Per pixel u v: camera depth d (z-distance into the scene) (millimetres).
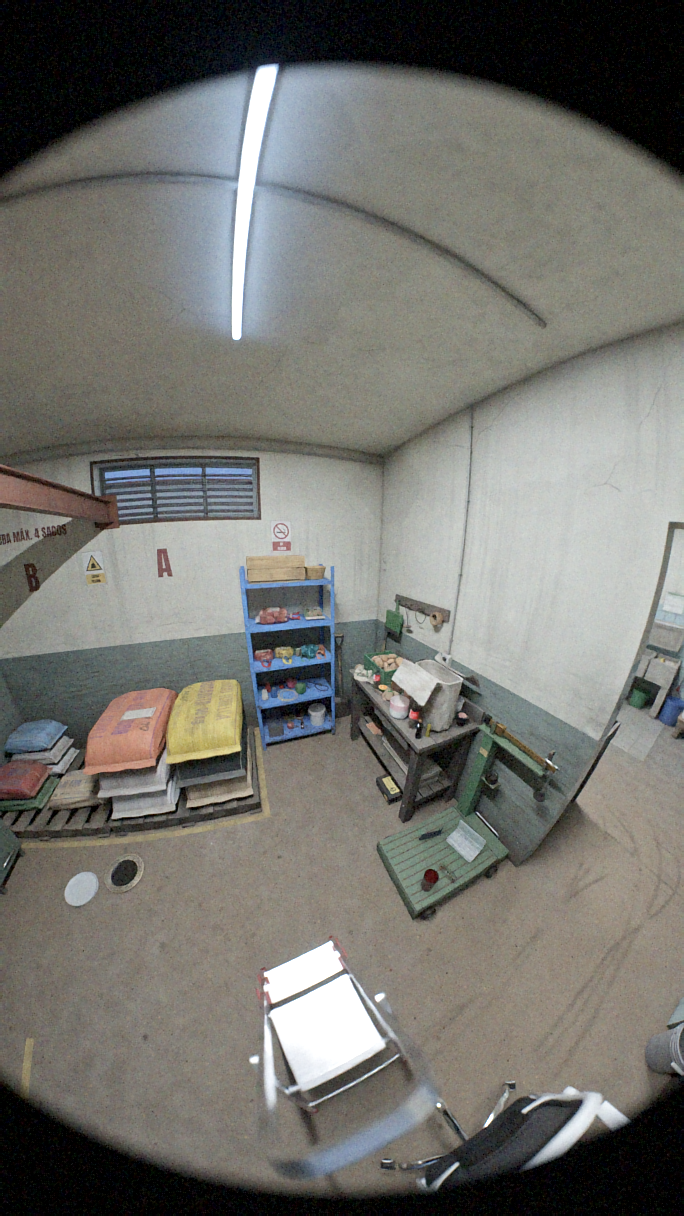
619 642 842
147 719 1568
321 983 794
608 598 870
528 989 640
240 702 1963
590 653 963
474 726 1609
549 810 1139
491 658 1520
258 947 938
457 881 1180
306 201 267
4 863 795
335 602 2694
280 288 579
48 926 685
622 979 495
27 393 704
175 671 2280
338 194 257
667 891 801
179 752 1492
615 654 860
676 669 2262
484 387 1122
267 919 1088
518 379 988
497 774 1413
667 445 538
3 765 1380
